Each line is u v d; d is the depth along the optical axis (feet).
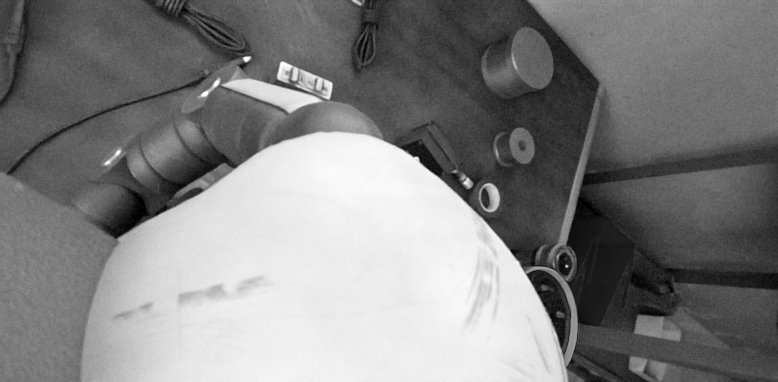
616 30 2.452
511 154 2.120
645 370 4.066
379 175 0.168
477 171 2.106
